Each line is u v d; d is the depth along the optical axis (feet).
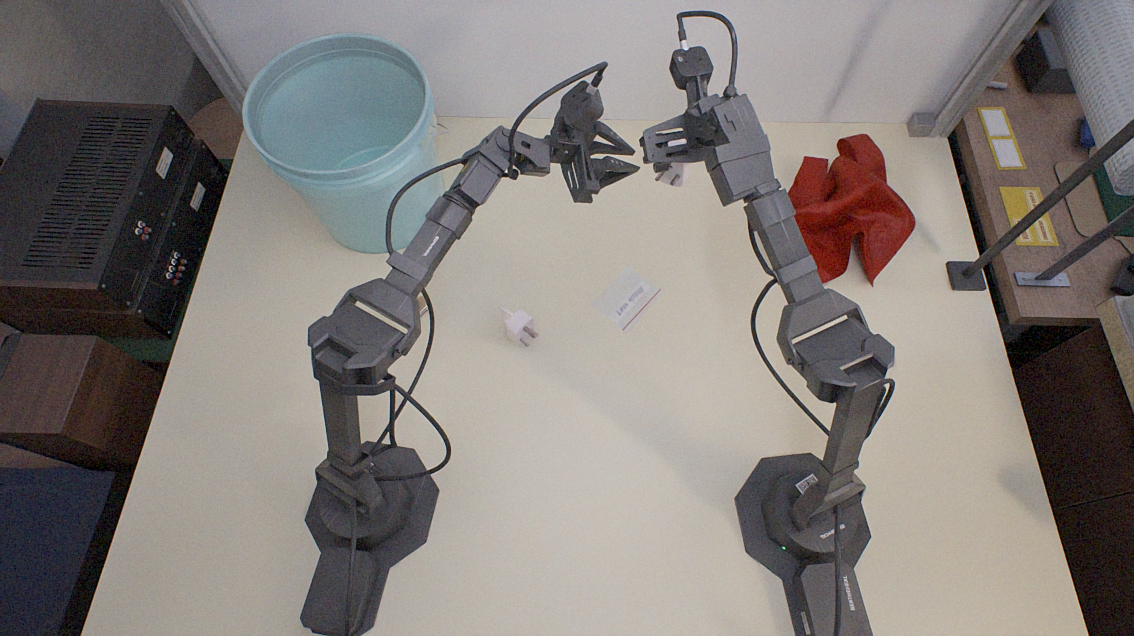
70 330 4.341
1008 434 3.688
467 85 4.430
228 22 4.031
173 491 3.582
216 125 6.289
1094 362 3.949
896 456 3.637
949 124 4.478
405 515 3.441
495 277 4.140
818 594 3.174
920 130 4.536
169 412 3.773
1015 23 3.734
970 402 3.769
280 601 3.341
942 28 3.926
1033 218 3.483
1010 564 3.397
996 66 4.013
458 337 3.963
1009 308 4.314
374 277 4.145
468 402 3.786
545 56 4.185
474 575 3.385
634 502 3.537
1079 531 4.043
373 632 3.276
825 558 3.382
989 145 4.788
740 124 2.466
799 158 4.527
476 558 3.420
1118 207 4.529
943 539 3.450
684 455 3.645
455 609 3.318
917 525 3.480
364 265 4.183
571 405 3.774
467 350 3.926
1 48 4.673
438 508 3.531
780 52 4.109
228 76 4.256
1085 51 3.768
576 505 3.532
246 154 4.570
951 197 4.377
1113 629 3.790
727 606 3.316
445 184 4.453
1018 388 4.612
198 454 3.667
